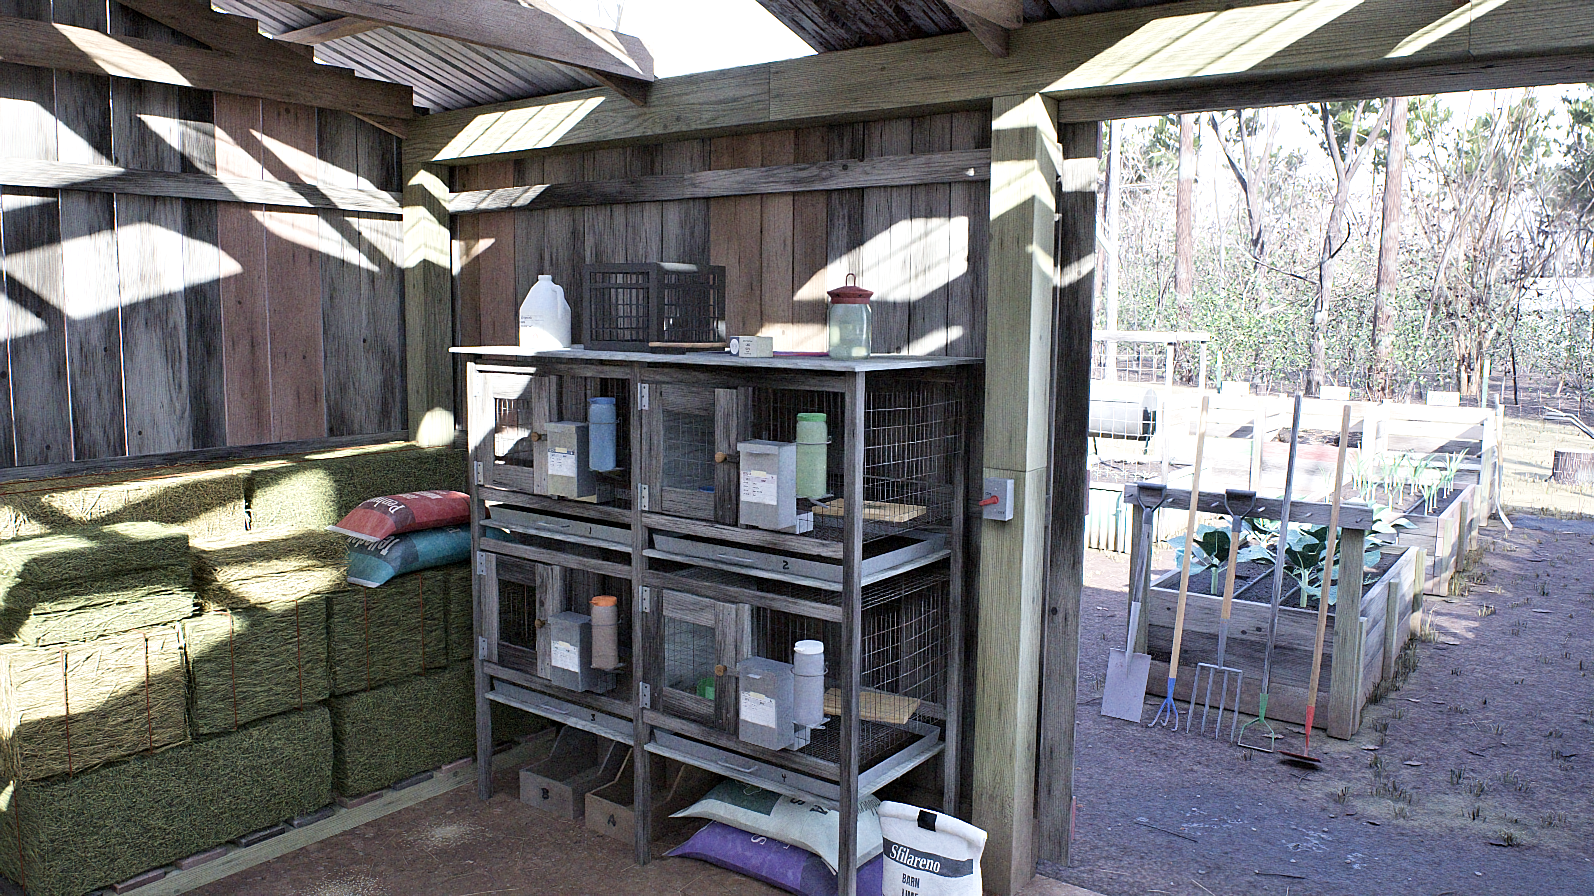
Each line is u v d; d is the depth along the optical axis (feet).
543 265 15.263
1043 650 11.399
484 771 13.261
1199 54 9.433
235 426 14.453
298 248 14.960
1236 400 37.816
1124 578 24.877
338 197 15.232
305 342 15.146
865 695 11.909
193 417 14.010
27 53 11.826
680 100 12.829
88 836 10.273
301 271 15.020
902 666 12.084
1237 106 9.734
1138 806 13.357
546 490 12.186
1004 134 10.541
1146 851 12.220
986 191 11.337
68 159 12.620
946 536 11.616
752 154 13.030
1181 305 101.218
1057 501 11.297
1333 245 95.156
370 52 15.389
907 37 12.341
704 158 13.451
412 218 15.929
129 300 13.284
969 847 10.325
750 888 11.354
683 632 12.100
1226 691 16.584
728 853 11.569
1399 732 15.723
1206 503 16.152
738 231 13.246
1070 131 10.885
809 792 10.564
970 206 11.456
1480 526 31.282
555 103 14.029
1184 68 9.517
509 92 15.969
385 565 12.803
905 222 11.921
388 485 14.367
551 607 12.303
